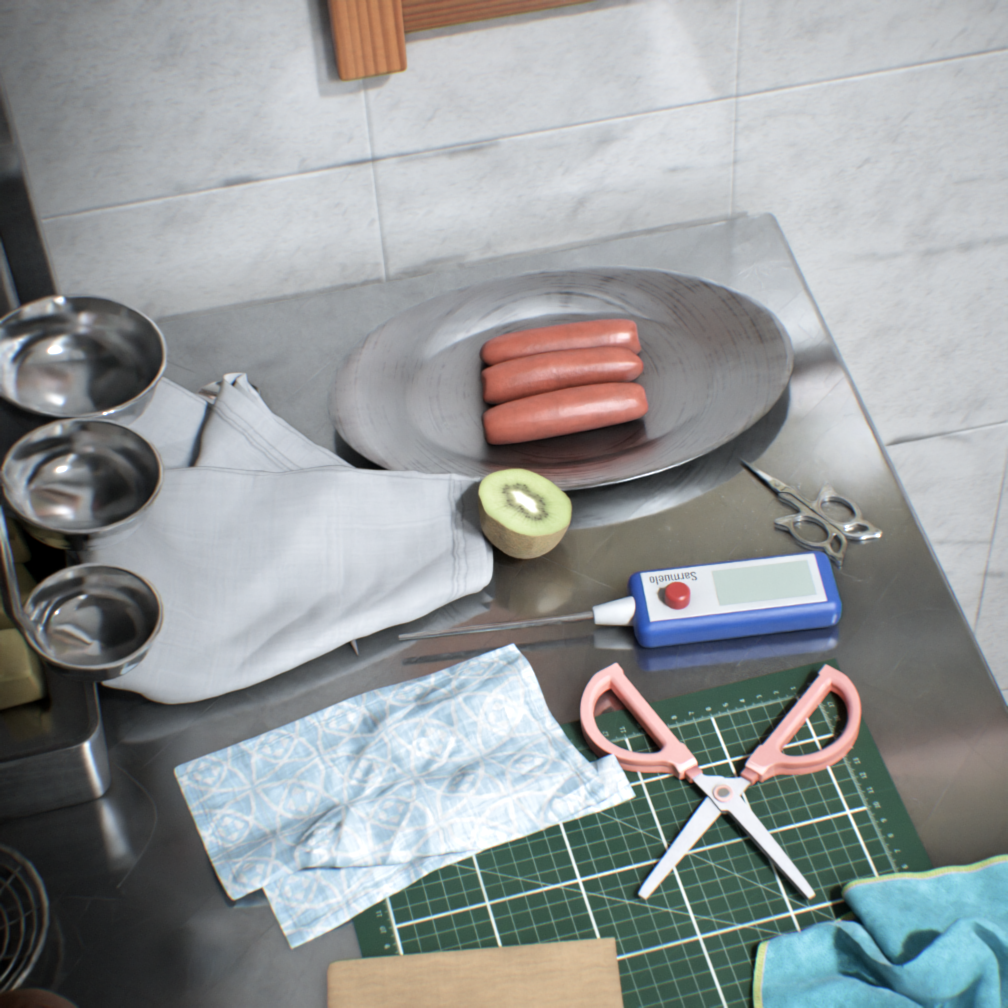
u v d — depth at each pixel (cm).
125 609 106.2
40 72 129.7
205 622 121.8
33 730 119.7
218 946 110.0
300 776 116.4
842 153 148.4
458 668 121.1
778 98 143.6
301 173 139.5
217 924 110.9
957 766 115.3
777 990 105.6
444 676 120.8
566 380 133.4
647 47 138.1
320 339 140.5
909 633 121.6
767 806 113.9
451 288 143.2
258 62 132.5
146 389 121.3
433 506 128.2
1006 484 179.2
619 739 117.3
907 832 112.4
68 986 108.9
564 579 125.5
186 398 135.0
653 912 109.9
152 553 122.5
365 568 125.6
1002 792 114.0
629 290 140.0
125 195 137.7
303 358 139.4
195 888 112.5
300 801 115.5
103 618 106.1
